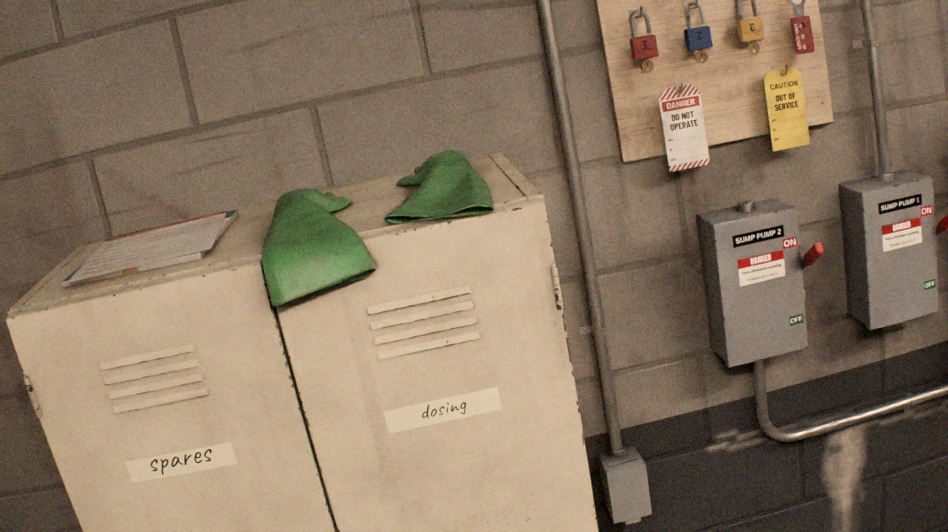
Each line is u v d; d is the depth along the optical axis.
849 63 1.674
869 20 1.599
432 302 1.264
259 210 1.554
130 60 1.540
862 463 1.908
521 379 1.307
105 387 1.247
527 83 1.624
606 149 1.669
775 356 1.813
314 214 1.307
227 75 1.566
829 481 1.909
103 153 1.576
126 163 1.585
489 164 1.548
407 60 1.593
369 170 1.635
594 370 1.777
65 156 1.569
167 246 1.366
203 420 1.274
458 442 1.322
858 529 1.955
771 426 1.810
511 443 1.331
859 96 1.693
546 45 1.589
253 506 1.316
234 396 1.269
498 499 1.352
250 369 1.262
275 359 1.262
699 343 1.787
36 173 1.570
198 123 1.582
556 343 1.298
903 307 1.704
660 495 1.867
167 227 1.518
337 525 1.337
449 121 1.627
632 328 1.763
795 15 1.581
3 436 1.689
